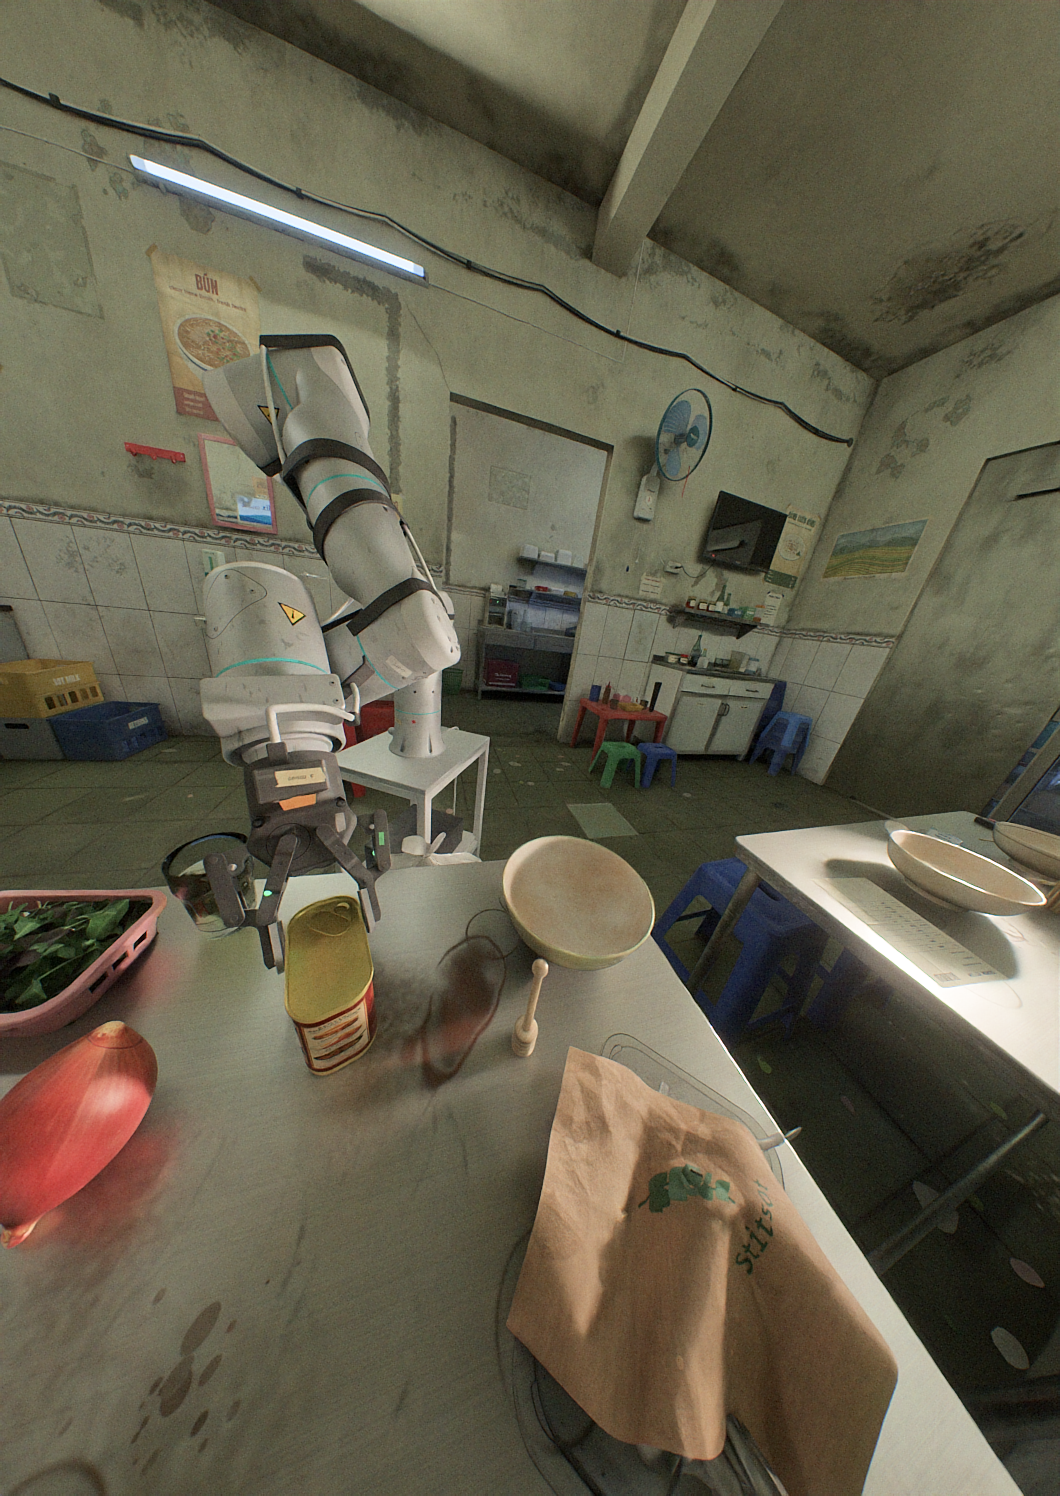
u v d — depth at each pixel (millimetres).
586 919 380
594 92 1209
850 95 1117
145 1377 129
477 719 3185
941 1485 126
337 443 351
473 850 1162
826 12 961
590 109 1256
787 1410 129
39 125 1085
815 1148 662
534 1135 219
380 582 351
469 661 4168
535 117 1298
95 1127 161
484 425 3235
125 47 1068
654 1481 123
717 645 2911
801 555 2767
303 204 1341
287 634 289
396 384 1672
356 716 292
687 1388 117
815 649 2782
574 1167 183
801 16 976
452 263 1540
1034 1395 286
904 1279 515
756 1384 135
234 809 1454
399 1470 120
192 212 1268
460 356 1694
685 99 1074
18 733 1519
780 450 2356
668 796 2167
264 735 252
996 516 1845
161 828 1278
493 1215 185
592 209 1586
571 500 3731
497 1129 220
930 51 995
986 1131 712
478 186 1455
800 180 1369
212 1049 236
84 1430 117
